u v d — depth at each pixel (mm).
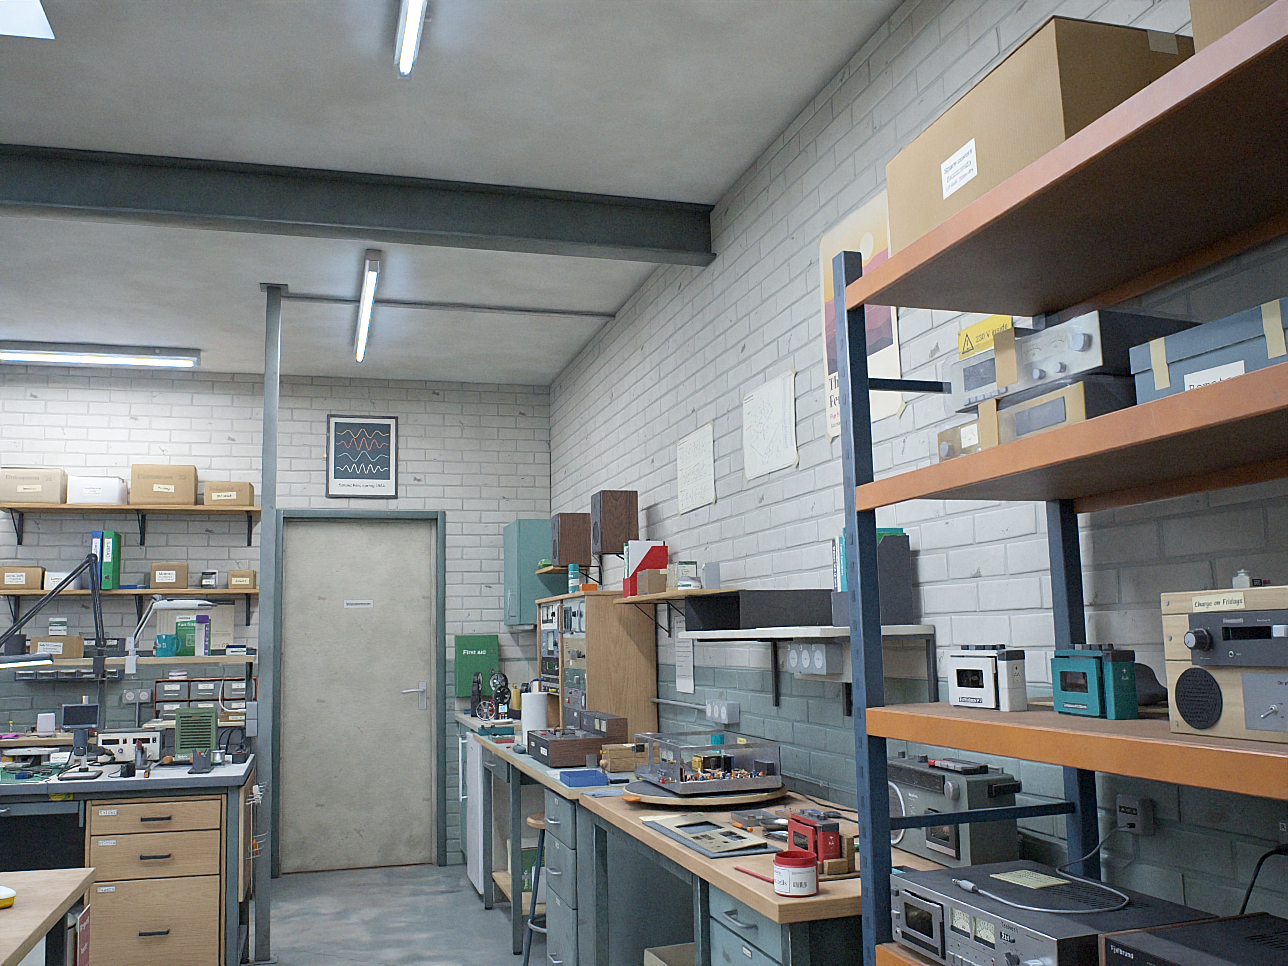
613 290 5003
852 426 1904
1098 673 1487
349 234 3691
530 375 6591
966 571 2428
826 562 3102
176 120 3251
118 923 3703
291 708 6278
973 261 1764
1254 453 1512
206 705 5817
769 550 3497
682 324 4371
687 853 2340
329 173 3637
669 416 4518
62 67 2919
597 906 3214
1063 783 2093
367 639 6451
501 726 5533
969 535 2419
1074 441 1334
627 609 4592
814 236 3210
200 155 3494
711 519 4014
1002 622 2295
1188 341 1360
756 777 2917
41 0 2604
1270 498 1642
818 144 3187
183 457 6212
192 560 6156
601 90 3152
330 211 3672
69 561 5968
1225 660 1170
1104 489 1882
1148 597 1885
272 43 2846
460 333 5647
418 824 6391
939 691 2525
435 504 6586
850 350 1922
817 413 3181
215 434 6280
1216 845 1723
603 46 2912
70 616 5933
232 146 3439
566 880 3461
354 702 6382
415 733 6456
